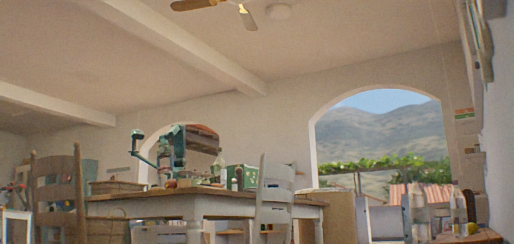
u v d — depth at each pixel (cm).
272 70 625.9
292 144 627.7
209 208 212.6
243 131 679.0
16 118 846.4
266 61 591.6
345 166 1203.8
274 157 638.4
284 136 637.9
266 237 611.7
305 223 377.4
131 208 222.6
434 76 544.6
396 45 551.4
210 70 557.5
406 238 1076.7
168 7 442.7
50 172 174.3
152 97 737.8
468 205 381.1
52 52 541.8
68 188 169.0
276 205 282.3
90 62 579.2
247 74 622.1
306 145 615.5
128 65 593.6
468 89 518.6
